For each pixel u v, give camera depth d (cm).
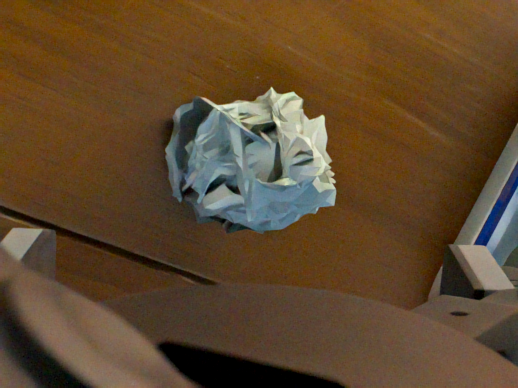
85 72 36.8
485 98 44.7
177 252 39.3
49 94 36.4
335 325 11.7
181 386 6.8
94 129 37.2
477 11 43.8
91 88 37.0
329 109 41.4
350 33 41.3
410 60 42.7
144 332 11.3
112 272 38.3
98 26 36.8
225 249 40.2
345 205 42.3
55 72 36.3
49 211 36.9
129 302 12.3
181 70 38.4
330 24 40.9
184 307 11.9
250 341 10.9
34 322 6.2
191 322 11.4
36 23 35.8
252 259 40.8
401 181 43.4
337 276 42.6
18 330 6.2
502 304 19.3
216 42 38.8
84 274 37.8
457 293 23.9
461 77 44.0
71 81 36.6
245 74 39.5
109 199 37.9
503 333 18.6
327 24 40.8
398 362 11.1
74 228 37.4
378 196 43.0
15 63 35.7
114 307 12.2
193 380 8.4
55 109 36.5
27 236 23.8
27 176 36.4
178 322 11.4
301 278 41.9
